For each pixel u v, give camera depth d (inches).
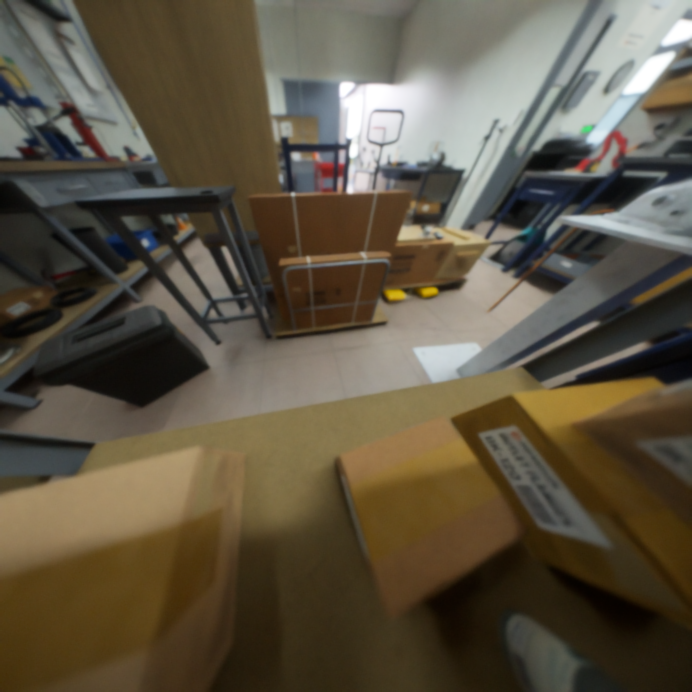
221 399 34.28
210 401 34.01
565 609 5.82
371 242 34.11
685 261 14.46
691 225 13.05
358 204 28.58
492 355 29.97
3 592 3.70
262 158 29.16
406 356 41.51
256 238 37.03
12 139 48.08
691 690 4.84
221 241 36.16
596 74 83.47
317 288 35.75
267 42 130.72
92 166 48.07
